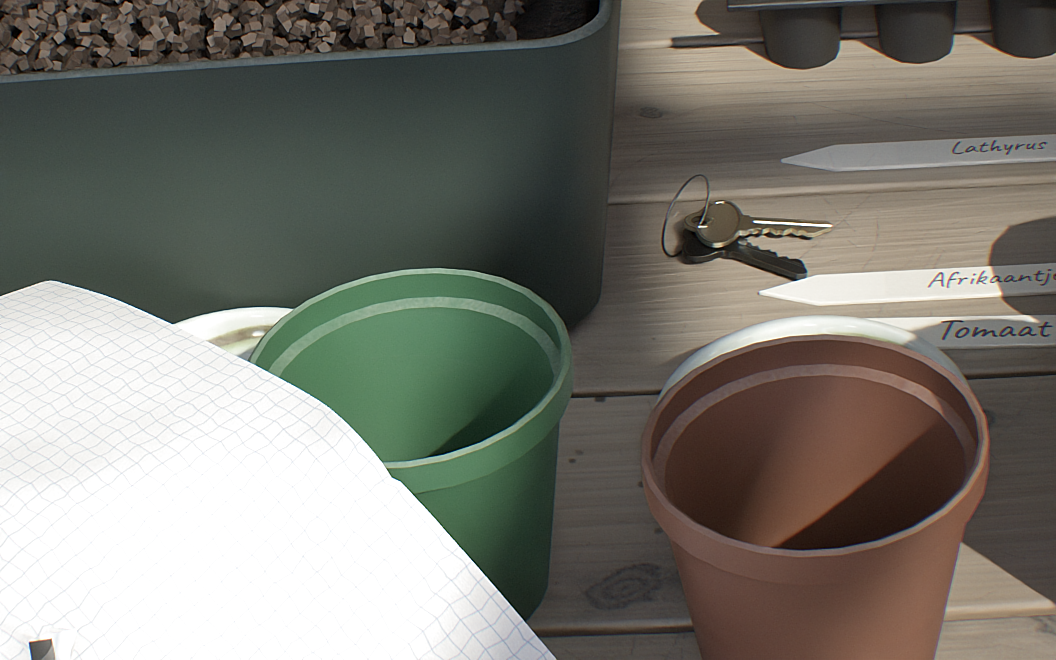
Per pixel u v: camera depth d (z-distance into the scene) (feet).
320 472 2.067
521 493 2.133
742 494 2.150
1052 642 2.100
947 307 2.542
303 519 2.069
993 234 2.639
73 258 2.606
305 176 2.490
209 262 2.586
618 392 2.525
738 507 2.152
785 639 1.958
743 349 2.105
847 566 1.874
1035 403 2.384
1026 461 2.313
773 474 2.154
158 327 2.276
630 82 3.032
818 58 2.986
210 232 2.557
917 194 2.728
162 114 2.459
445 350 2.308
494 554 2.156
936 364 2.040
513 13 2.817
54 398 2.197
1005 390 2.410
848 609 1.922
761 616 1.950
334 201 2.508
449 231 2.516
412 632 2.061
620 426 2.468
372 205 2.505
